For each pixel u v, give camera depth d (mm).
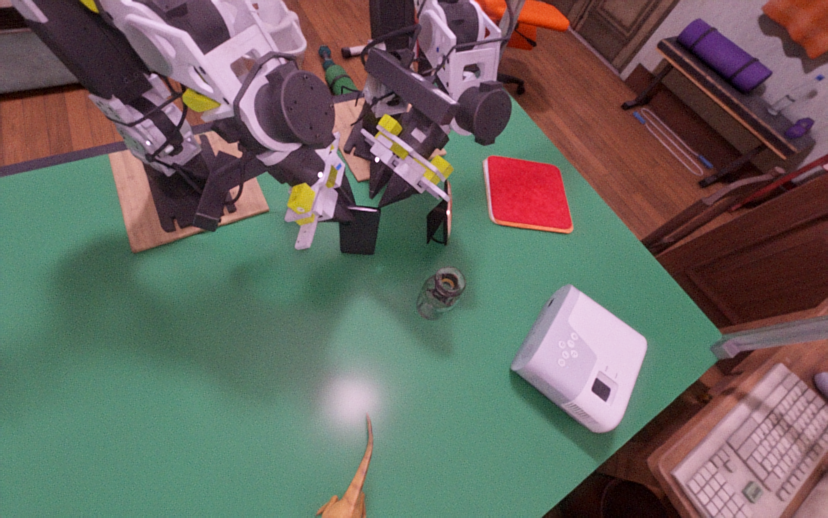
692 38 1970
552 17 1586
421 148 467
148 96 453
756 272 1293
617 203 1959
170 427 448
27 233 534
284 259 584
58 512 394
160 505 411
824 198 1061
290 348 519
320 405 489
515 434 514
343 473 456
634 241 736
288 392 490
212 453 443
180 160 533
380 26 527
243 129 324
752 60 1819
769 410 656
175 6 250
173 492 419
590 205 765
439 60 406
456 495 466
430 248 643
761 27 1855
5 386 440
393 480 462
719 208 964
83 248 538
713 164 2268
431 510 453
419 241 646
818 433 654
